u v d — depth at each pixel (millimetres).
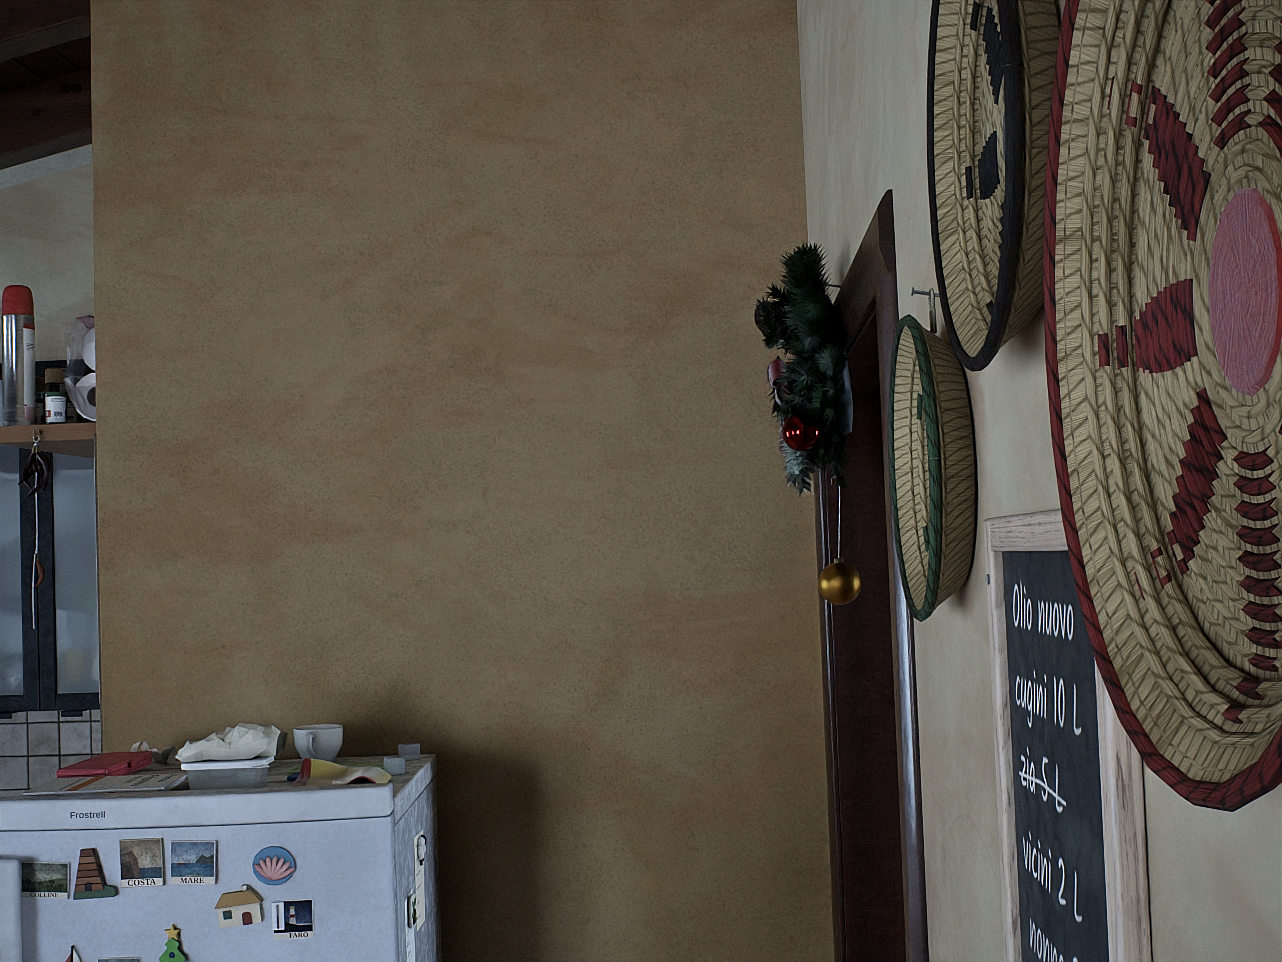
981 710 1116
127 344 2850
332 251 2838
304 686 2799
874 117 1642
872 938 2580
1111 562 621
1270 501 485
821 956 2725
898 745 1527
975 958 1187
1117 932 681
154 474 2834
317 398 2825
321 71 2858
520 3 2845
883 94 1552
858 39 1768
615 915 2747
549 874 2757
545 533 2790
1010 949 953
